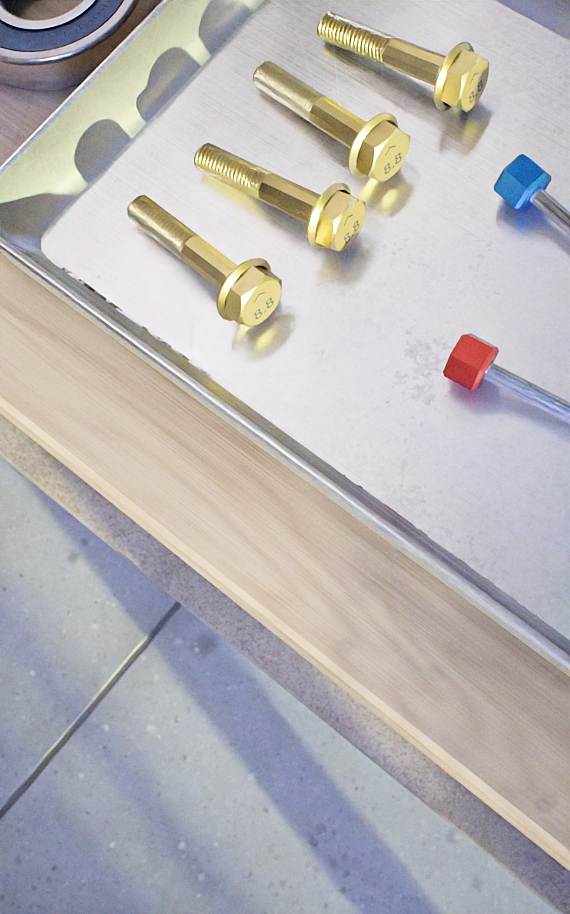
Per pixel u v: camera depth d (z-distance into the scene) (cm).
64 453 38.7
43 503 125.7
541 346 37.4
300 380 38.0
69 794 114.6
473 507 35.8
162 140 42.0
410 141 40.7
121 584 121.5
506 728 33.7
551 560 35.0
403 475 36.5
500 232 39.0
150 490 37.7
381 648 35.0
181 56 42.6
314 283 39.2
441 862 108.2
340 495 33.9
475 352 35.9
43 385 39.5
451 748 33.7
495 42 41.7
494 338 37.7
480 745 33.7
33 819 114.2
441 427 36.9
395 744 83.0
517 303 38.0
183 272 40.0
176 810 112.8
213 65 42.9
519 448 36.3
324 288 39.1
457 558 35.3
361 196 40.2
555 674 34.1
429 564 32.9
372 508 35.9
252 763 113.5
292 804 111.7
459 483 36.2
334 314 38.7
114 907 110.5
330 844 110.0
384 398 37.5
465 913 106.5
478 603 32.7
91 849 112.6
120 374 39.3
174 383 38.3
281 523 36.8
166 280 40.0
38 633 120.7
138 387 39.0
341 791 111.5
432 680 34.5
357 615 35.4
